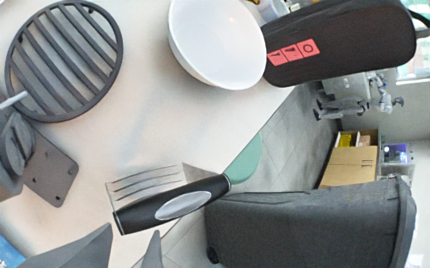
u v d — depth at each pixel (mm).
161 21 285
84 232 189
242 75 336
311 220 610
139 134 260
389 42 212
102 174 220
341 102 2279
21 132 99
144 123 266
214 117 351
